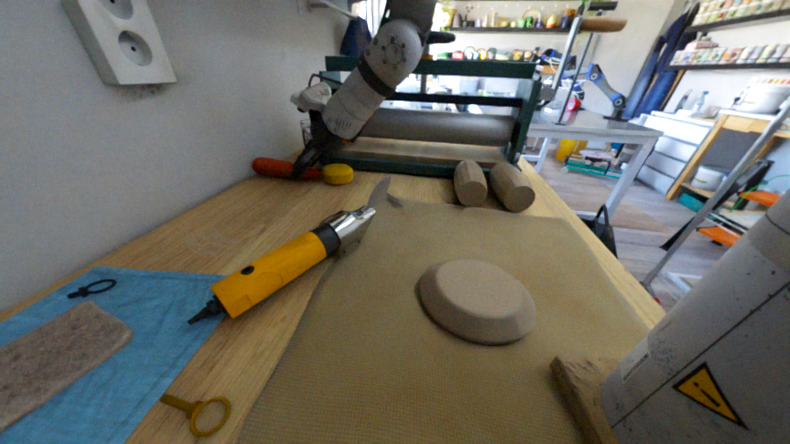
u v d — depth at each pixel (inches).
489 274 11.30
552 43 138.41
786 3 82.19
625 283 12.49
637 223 85.06
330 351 8.95
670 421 5.28
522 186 17.25
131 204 14.42
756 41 96.71
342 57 22.26
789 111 35.50
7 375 7.74
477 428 7.15
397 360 8.77
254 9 21.72
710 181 89.77
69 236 12.10
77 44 11.64
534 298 11.41
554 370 8.35
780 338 3.85
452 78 154.97
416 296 11.27
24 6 10.12
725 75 105.59
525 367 8.72
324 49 34.95
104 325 9.22
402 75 14.32
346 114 16.75
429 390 7.98
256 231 15.28
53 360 8.13
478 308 9.65
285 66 26.82
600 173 117.87
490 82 152.70
